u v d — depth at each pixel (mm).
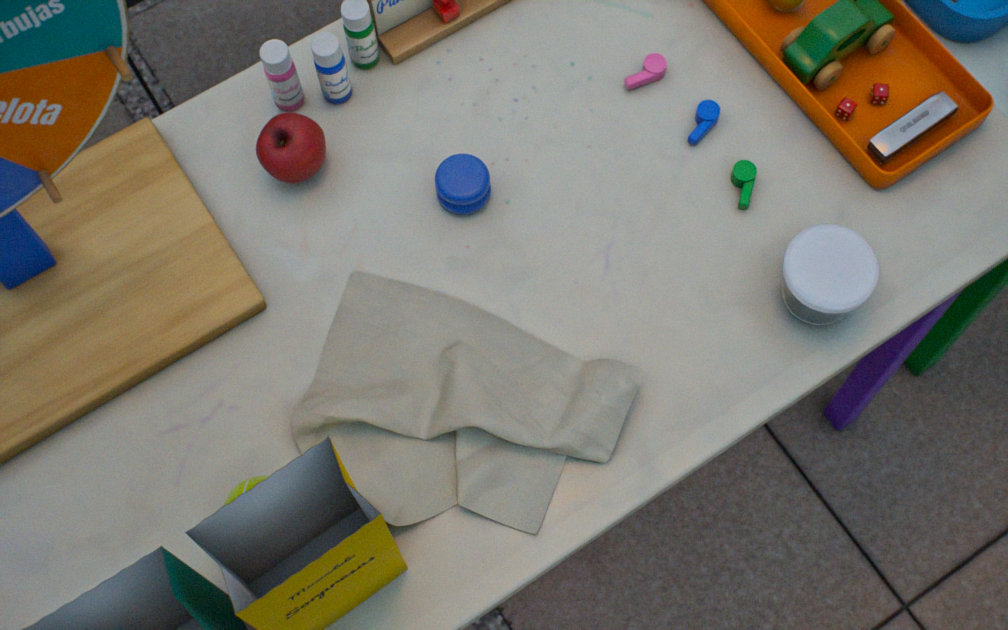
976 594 1776
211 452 1091
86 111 947
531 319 1141
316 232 1176
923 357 1846
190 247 1145
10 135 918
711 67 1250
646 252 1168
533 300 1149
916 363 1876
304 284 1154
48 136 944
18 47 852
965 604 1771
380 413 1078
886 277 1159
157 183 1171
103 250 1143
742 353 1129
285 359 1125
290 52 1255
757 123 1224
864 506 1826
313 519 1013
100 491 1077
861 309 1146
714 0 1255
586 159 1208
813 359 1127
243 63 2126
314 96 1235
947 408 1885
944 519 1818
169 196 1165
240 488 1018
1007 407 1886
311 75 1244
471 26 1268
